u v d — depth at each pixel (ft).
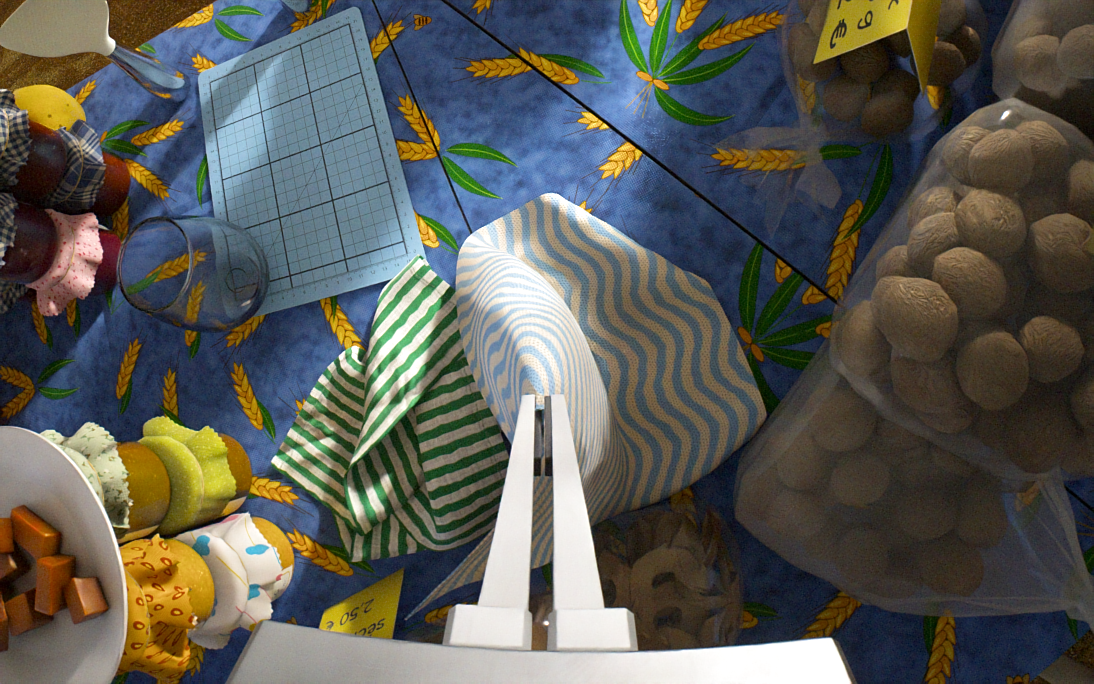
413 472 1.289
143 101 2.163
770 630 0.900
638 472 1.140
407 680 0.239
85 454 1.118
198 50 2.162
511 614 0.299
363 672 0.246
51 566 0.916
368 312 1.564
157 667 0.873
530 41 1.714
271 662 0.254
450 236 1.572
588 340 1.331
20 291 1.738
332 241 1.679
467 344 1.177
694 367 1.214
